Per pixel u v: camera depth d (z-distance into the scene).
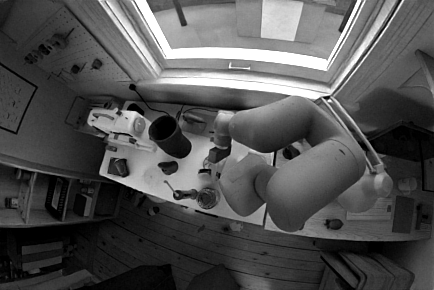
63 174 0.943
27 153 0.803
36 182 0.869
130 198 1.648
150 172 0.868
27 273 1.408
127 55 0.605
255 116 0.243
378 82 0.399
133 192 1.663
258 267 1.212
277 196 0.175
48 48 0.500
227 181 0.452
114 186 1.541
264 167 0.360
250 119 0.249
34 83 0.769
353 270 0.452
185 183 0.815
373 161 0.654
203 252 1.347
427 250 0.380
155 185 0.838
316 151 0.193
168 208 1.542
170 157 0.877
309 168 0.174
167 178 0.842
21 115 0.716
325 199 0.162
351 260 0.538
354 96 0.503
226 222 1.400
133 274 1.113
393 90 0.389
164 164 0.827
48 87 0.894
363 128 0.703
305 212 0.162
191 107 0.951
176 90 0.837
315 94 0.577
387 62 0.301
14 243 0.822
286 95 0.606
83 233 1.629
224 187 0.405
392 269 0.380
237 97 0.774
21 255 0.796
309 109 0.231
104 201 1.403
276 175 0.198
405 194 0.544
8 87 0.573
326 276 0.956
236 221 1.382
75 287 1.101
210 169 0.711
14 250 0.797
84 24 0.444
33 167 0.726
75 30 0.450
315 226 0.639
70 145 1.204
